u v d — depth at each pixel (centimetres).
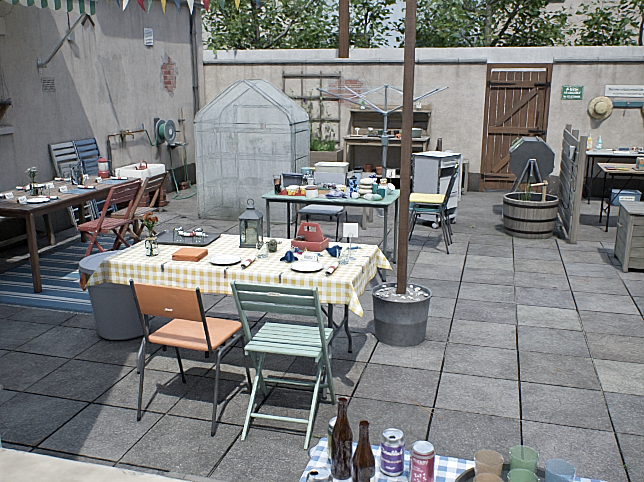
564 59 941.4
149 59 929.6
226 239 428.2
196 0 1056.5
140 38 903.1
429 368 407.8
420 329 441.1
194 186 1070.3
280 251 399.3
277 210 874.9
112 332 446.5
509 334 461.3
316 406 361.1
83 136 794.7
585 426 340.6
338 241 720.5
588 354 428.5
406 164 423.7
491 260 645.1
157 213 863.6
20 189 610.2
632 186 960.5
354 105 1038.2
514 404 363.5
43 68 717.6
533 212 717.8
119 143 870.9
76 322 483.2
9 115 673.0
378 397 371.2
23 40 685.1
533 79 963.1
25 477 116.5
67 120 763.4
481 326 475.8
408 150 421.1
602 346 441.2
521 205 720.7
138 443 324.8
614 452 317.3
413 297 441.1
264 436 331.1
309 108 1065.7
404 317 433.1
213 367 410.5
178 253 381.2
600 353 430.2
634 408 359.1
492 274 599.8
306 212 652.1
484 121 995.5
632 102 931.7
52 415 351.4
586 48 1147.7
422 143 975.3
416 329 438.7
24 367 408.9
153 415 351.5
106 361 417.6
